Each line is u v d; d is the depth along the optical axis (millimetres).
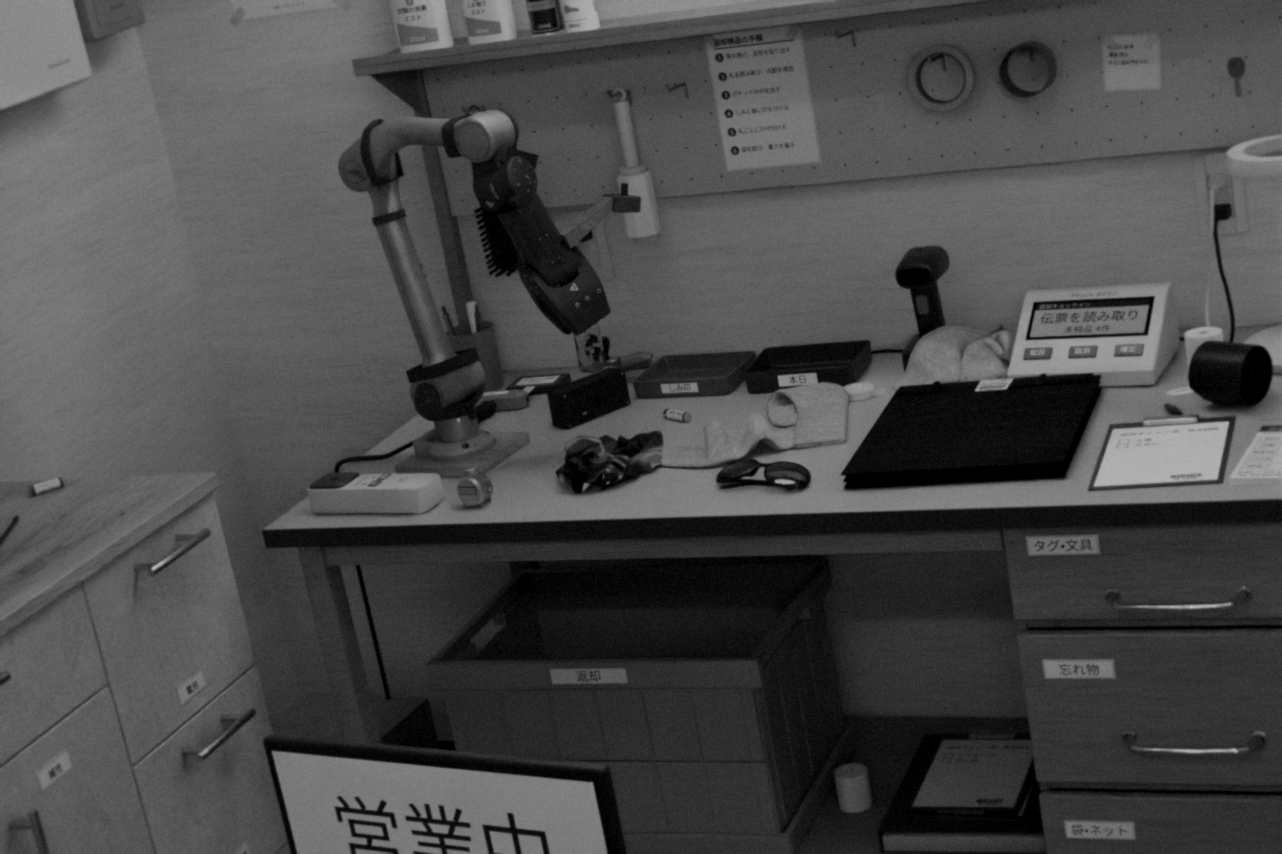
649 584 3770
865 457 3081
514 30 3588
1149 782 2987
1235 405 3106
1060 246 3509
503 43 3498
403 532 3235
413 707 3955
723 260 3720
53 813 2929
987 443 3050
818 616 3649
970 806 3369
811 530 3000
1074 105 3391
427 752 1789
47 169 3726
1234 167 3002
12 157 3646
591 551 3177
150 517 3128
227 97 3949
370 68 3595
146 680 3123
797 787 3510
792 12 3316
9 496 3343
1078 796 3034
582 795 1720
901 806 3446
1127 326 3298
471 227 3866
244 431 4183
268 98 3920
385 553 3304
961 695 3841
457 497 3309
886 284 3633
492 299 3900
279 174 3965
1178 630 2911
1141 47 3325
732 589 3719
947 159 3490
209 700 3258
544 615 3868
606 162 3697
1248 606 2853
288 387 4114
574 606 3841
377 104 3848
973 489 2970
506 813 1765
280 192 3977
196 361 4088
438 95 3764
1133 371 3244
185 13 3921
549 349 3894
